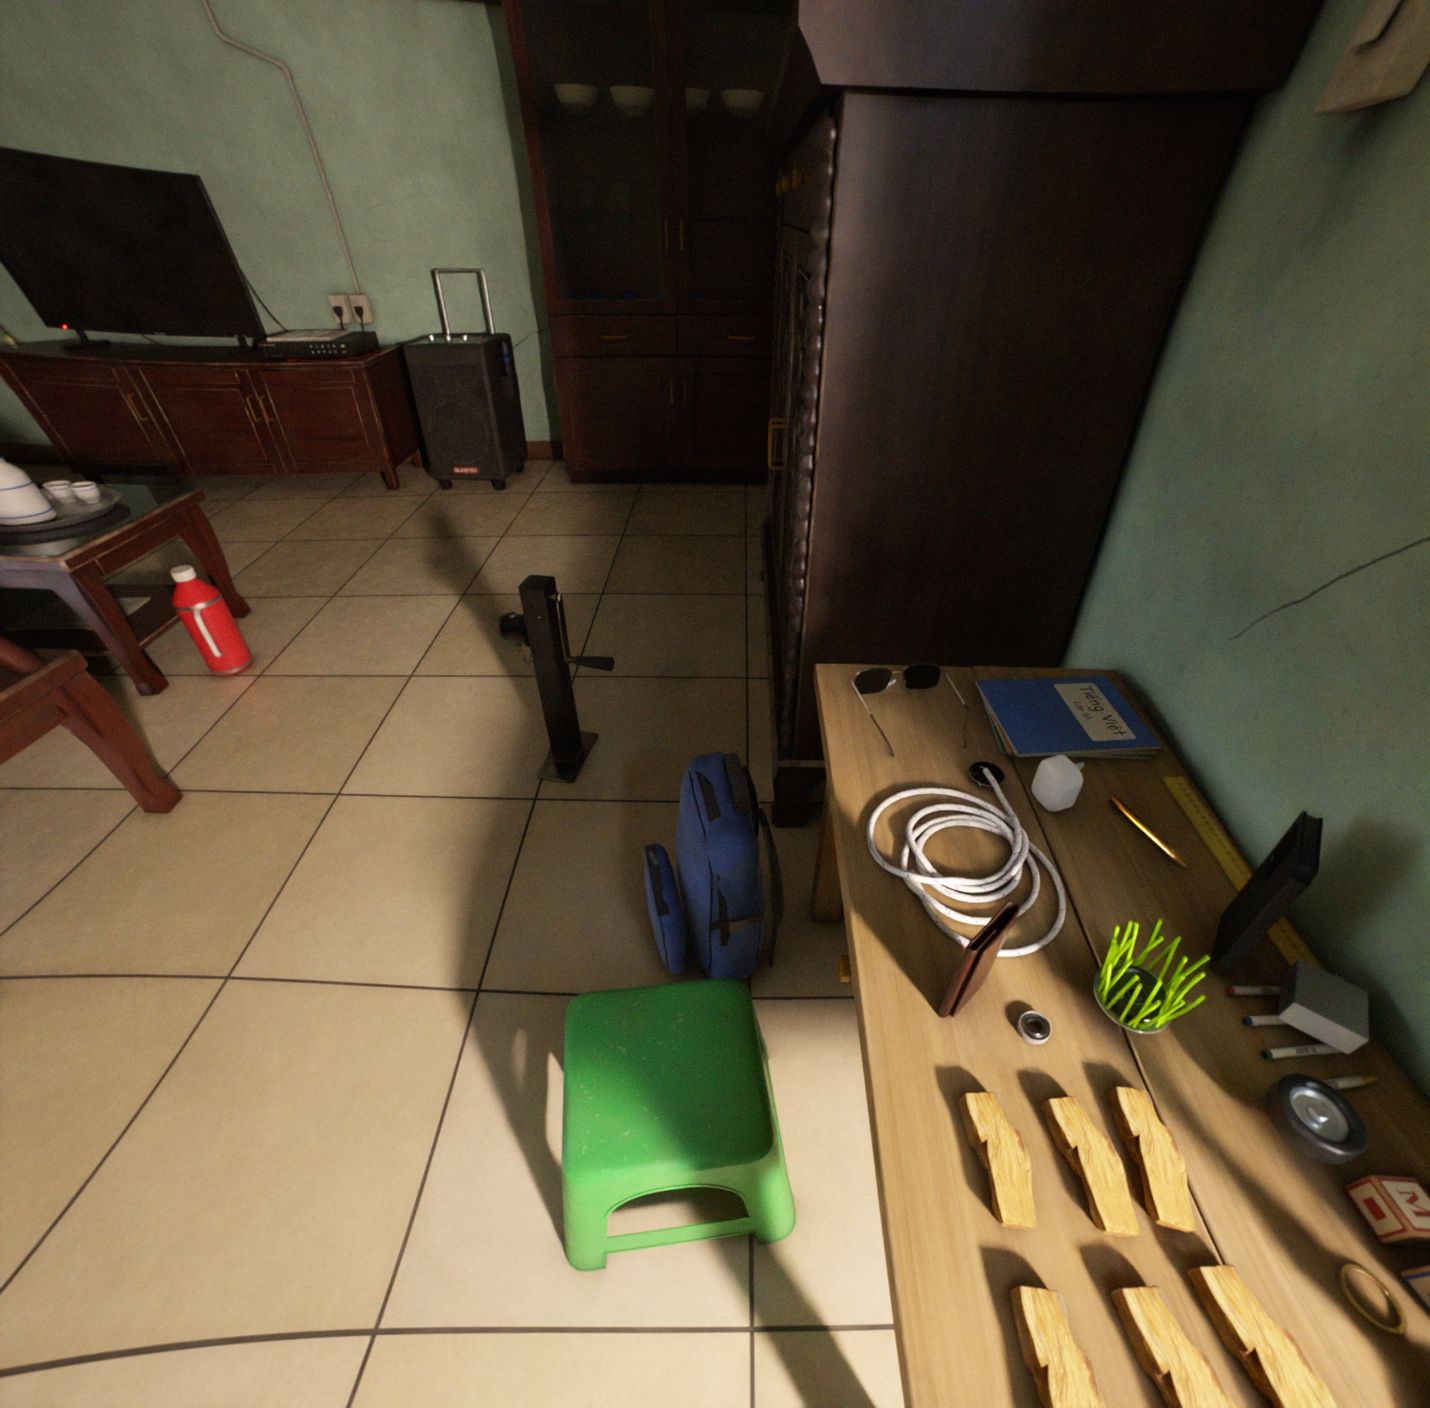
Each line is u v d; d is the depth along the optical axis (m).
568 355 2.809
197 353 2.921
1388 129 0.622
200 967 1.212
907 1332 0.430
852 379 0.955
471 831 1.509
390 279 2.937
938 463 1.035
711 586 2.418
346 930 1.292
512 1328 0.829
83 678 1.311
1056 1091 0.558
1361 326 0.630
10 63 2.551
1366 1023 0.565
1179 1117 0.538
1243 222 0.779
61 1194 0.938
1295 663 0.707
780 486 1.900
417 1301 0.847
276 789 1.588
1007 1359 0.420
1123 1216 0.471
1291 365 0.708
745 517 2.913
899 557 1.138
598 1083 0.835
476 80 2.517
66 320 2.885
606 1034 0.887
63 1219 0.917
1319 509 0.673
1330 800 0.659
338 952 1.253
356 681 1.943
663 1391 0.787
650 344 2.789
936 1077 0.570
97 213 2.654
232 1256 0.881
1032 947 0.665
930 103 0.750
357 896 1.357
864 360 0.938
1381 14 0.598
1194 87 0.726
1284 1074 0.566
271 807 1.541
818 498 1.073
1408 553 0.581
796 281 1.335
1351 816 0.634
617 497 3.077
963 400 0.972
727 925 1.101
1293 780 0.708
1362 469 0.625
